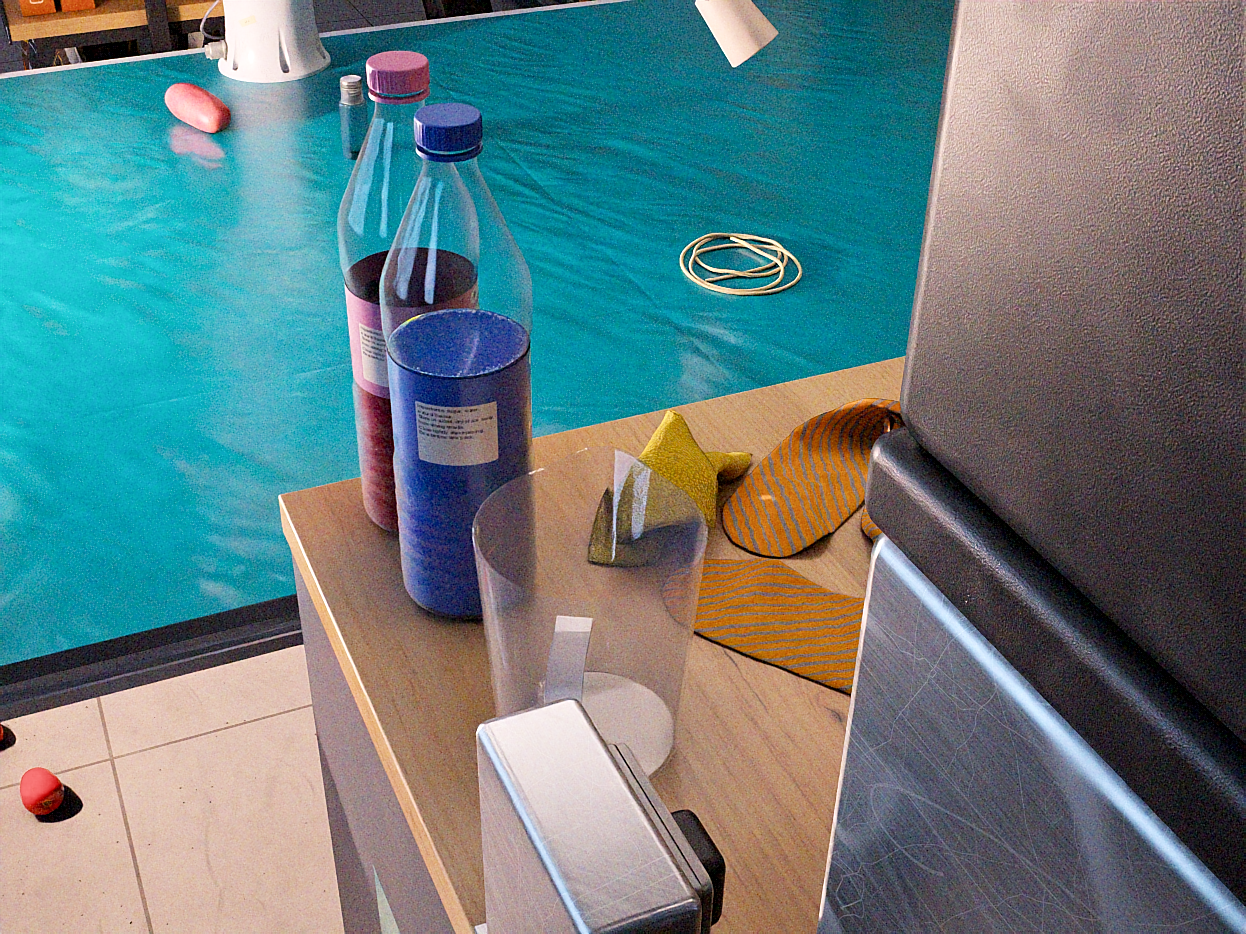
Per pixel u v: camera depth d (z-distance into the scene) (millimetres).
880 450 391
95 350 1448
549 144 1902
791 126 1969
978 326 340
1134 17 273
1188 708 307
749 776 761
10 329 1481
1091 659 326
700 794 750
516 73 2121
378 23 4617
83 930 1760
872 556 411
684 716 796
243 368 1424
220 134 1915
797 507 937
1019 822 369
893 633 408
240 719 2064
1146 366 291
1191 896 313
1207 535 285
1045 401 323
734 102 2039
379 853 904
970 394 349
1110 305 297
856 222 1722
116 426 1336
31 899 1796
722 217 1726
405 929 875
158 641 1115
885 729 424
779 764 768
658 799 580
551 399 1386
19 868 1836
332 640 874
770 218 1726
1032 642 344
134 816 1912
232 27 2066
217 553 1184
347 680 854
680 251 1650
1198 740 301
